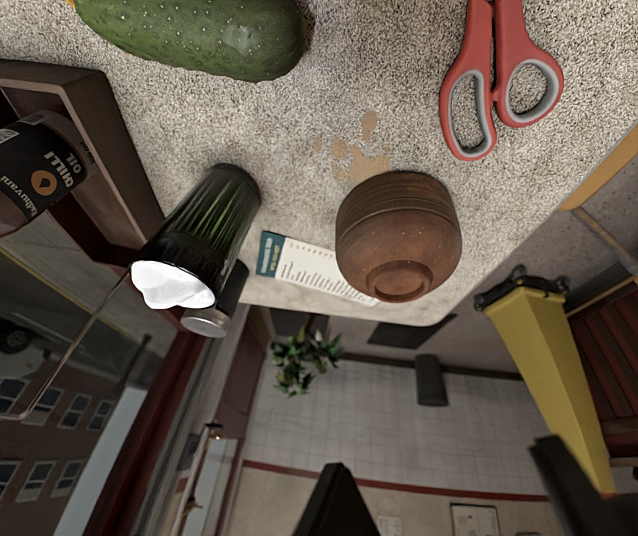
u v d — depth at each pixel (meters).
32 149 0.152
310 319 1.289
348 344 2.524
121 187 0.211
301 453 2.114
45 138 0.159
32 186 0.152
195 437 0.987
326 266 0.325
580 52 0.122
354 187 0.222
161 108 0.185
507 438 2.206
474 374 2.608
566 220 0.977
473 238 0.250
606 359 1.078
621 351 1.012
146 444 0.824
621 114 0.141
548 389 1.013
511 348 1.232
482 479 1.999
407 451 2.141
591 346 1.157
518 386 2.526
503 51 0.123
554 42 0.122
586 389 0.962
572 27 0.115
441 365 2.668
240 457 1.935
